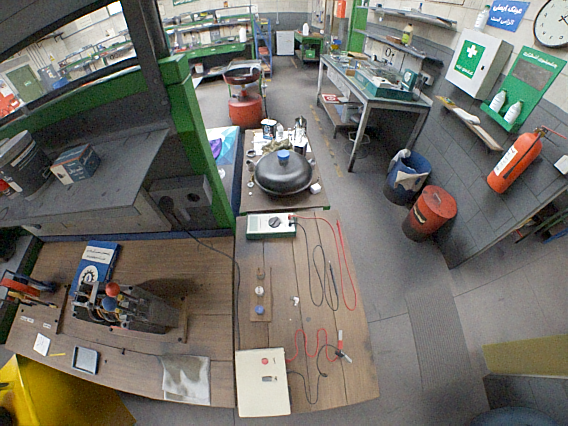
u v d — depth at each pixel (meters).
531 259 1.374
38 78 3.278
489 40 0.646
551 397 0.391
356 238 1.683
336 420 0.867
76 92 0.292
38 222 0.261
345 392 0.416
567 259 1.279
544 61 0.455
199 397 0.447
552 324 0.922
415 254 1.563
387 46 1.822
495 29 0.640
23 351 0.411
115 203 0.256
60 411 0.455
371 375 0.435
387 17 1.655
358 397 0.400
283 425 0.863
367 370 0.445
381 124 2.440
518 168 0.698
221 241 0.797
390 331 1.207
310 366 0.465
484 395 0.769
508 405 0.589
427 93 1.483
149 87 0.322
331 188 2.028
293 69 4.529
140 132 0.370
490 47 0.659
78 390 0.644
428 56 1.175
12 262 0.585
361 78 1.622
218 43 3.496
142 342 0.543
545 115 0.539
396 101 1.466
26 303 0.489
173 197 0.536
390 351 1.120
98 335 0.530
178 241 0.795
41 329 0.475
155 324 0.519
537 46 0.462
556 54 0.395
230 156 0.989
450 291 1.324
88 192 0.273
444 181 1.486
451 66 1.007
